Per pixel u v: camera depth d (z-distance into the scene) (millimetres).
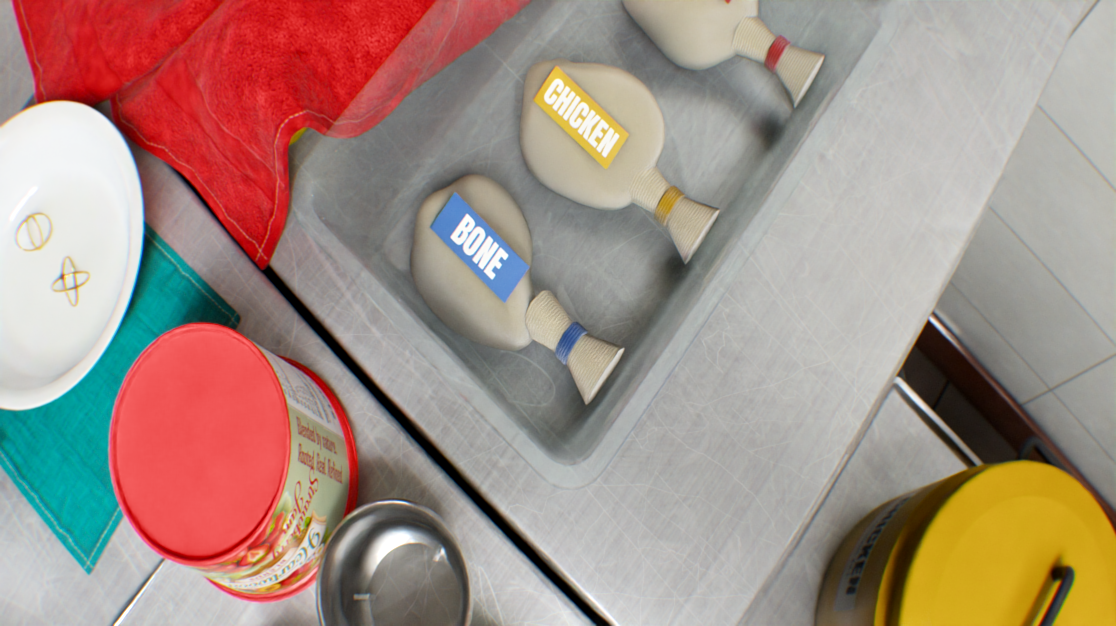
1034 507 918
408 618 489
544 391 524
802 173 558
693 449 520
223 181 527
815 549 1215
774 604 1197
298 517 421
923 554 910
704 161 557
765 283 542
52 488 496
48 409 506
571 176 511
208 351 409
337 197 543
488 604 497
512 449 516
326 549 426
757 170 557
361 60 522
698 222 500
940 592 896
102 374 512
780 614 1195
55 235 521
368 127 517
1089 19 777
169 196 539
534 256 540
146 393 403
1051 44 590
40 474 497
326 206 541
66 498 495
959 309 1322
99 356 468
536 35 570
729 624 500
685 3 519
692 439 521
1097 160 894
